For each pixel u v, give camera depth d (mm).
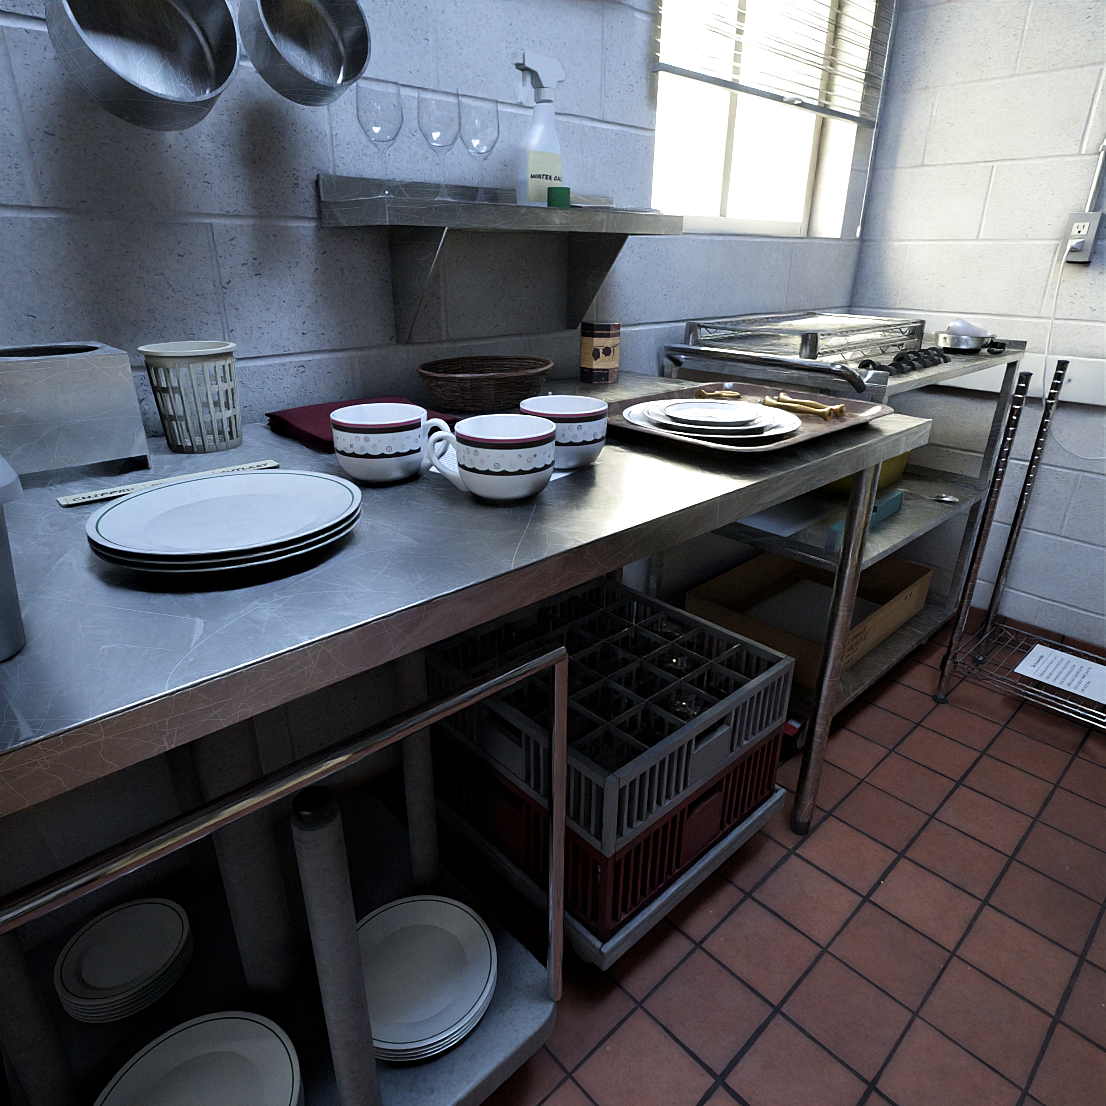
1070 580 2099
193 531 624
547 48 1298
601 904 1094
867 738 1836
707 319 1853
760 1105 1042
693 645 1438
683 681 1252
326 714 1397
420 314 1280
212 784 823
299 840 631
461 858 1461
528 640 1403
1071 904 1371
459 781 1356
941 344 1879
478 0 1183
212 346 977
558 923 926
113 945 1009
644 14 1425
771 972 1235
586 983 1213
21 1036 758
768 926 1320
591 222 1231
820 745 1429
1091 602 2074
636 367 1719
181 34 871
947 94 2008
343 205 1055
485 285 1356
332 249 1139
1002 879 1424
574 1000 1186
